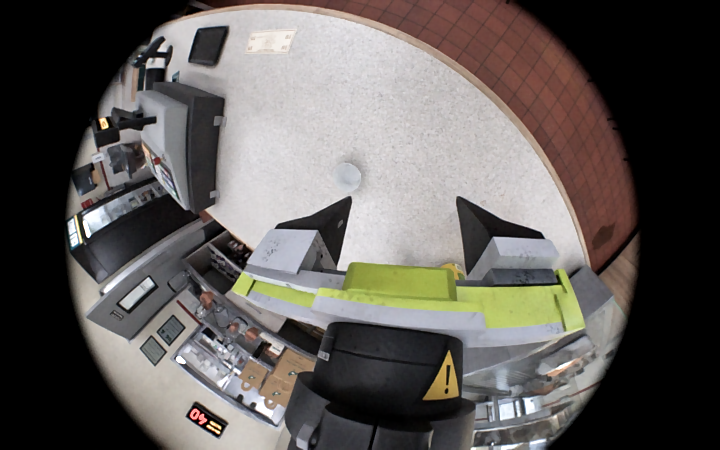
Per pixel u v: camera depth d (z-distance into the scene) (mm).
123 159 858
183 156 301
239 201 483
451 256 377
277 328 1375
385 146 294
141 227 1142
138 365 568
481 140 230
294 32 186
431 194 317
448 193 305
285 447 843
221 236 1742
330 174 356
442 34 503
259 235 541
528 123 615
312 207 417
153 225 1330
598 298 138
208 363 1139
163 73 237
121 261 919
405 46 176
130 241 1017
